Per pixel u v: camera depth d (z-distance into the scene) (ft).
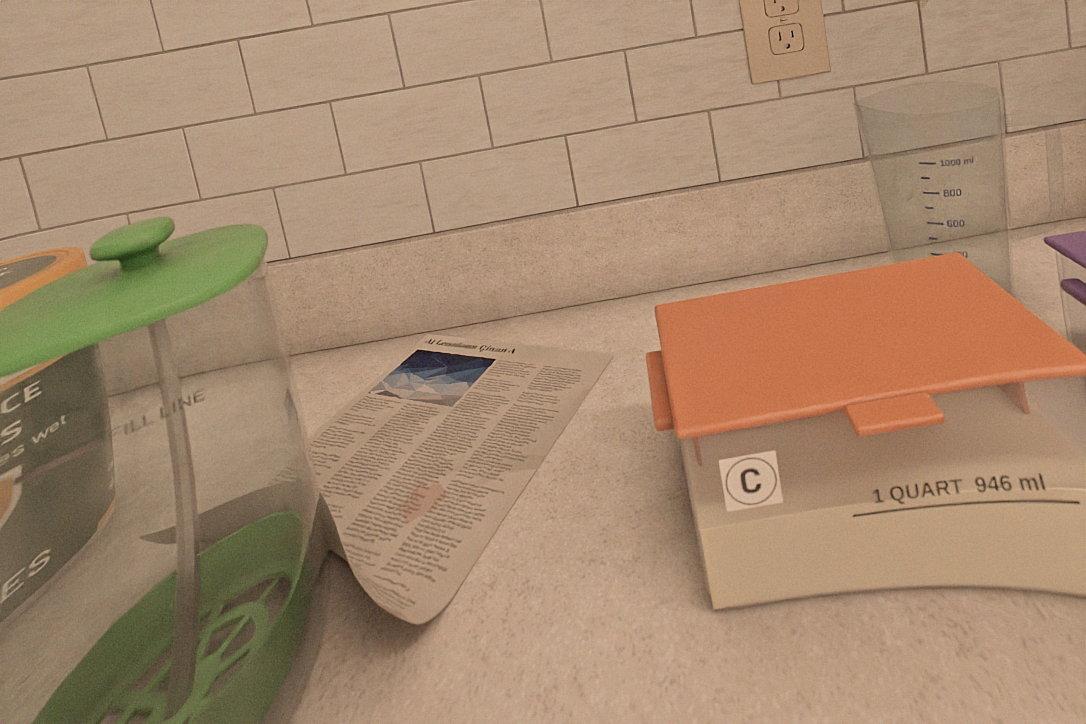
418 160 2.294
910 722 1.088
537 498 1.516
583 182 2.316
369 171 2.298
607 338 2.103
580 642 1.211
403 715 1.200
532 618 1.262
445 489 1.589
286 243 2.320
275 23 2.229
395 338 2.327
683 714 1.110
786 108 2.303
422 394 1.976
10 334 1.086
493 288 2.314
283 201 2.298
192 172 2.282
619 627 1.219
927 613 1.185
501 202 2.317
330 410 1.977
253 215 2.301
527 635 1.239
